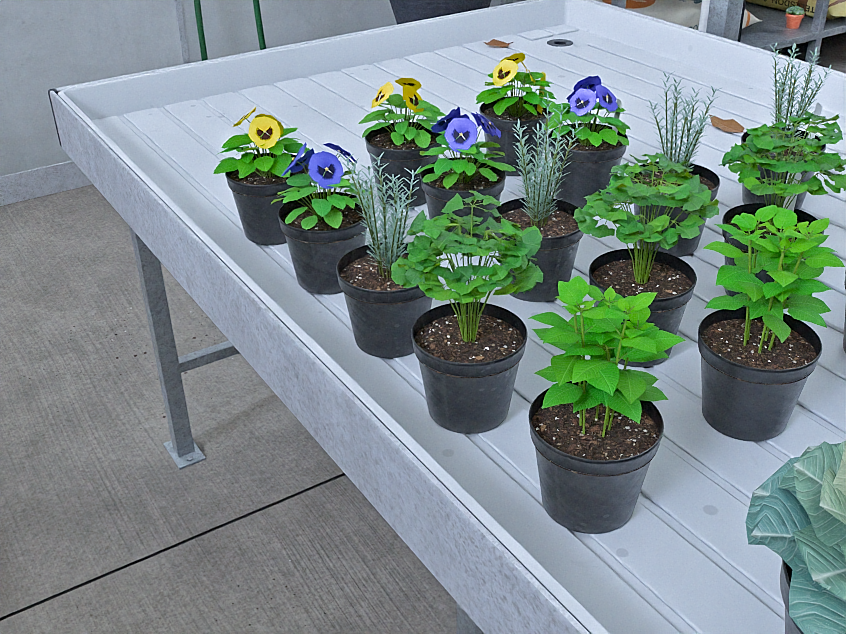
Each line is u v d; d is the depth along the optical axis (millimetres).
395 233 1019
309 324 1143
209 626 1690
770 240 849
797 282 876
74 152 1688
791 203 1151
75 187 3326
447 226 870
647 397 791
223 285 1156
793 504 633
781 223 872
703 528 843
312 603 1730
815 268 885
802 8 4052
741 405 916
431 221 918
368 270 1076
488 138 1489
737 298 911
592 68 1969
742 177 1076
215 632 1679
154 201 1316
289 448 2105
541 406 859
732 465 913
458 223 926
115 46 3196
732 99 1793
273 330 1046
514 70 1427
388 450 870
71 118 1622
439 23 2092
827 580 560
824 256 846
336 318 1154
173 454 2087
